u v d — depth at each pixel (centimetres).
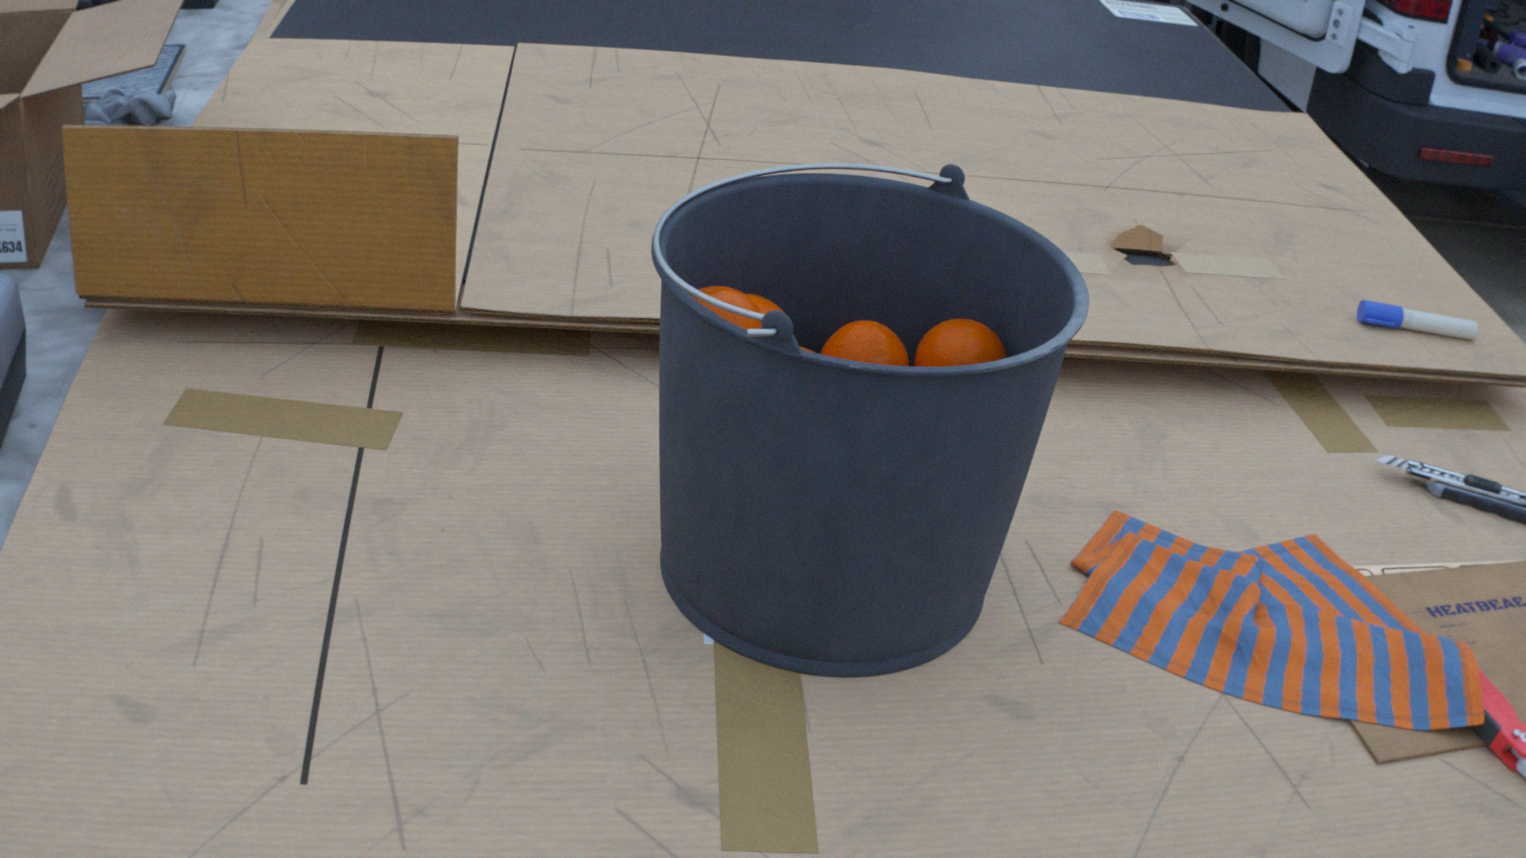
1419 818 98.5
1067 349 142.8
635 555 116.4
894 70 202.7
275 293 132.7
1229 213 174.3
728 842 92.5
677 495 105.8
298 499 117.8
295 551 112.2
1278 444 140.2
